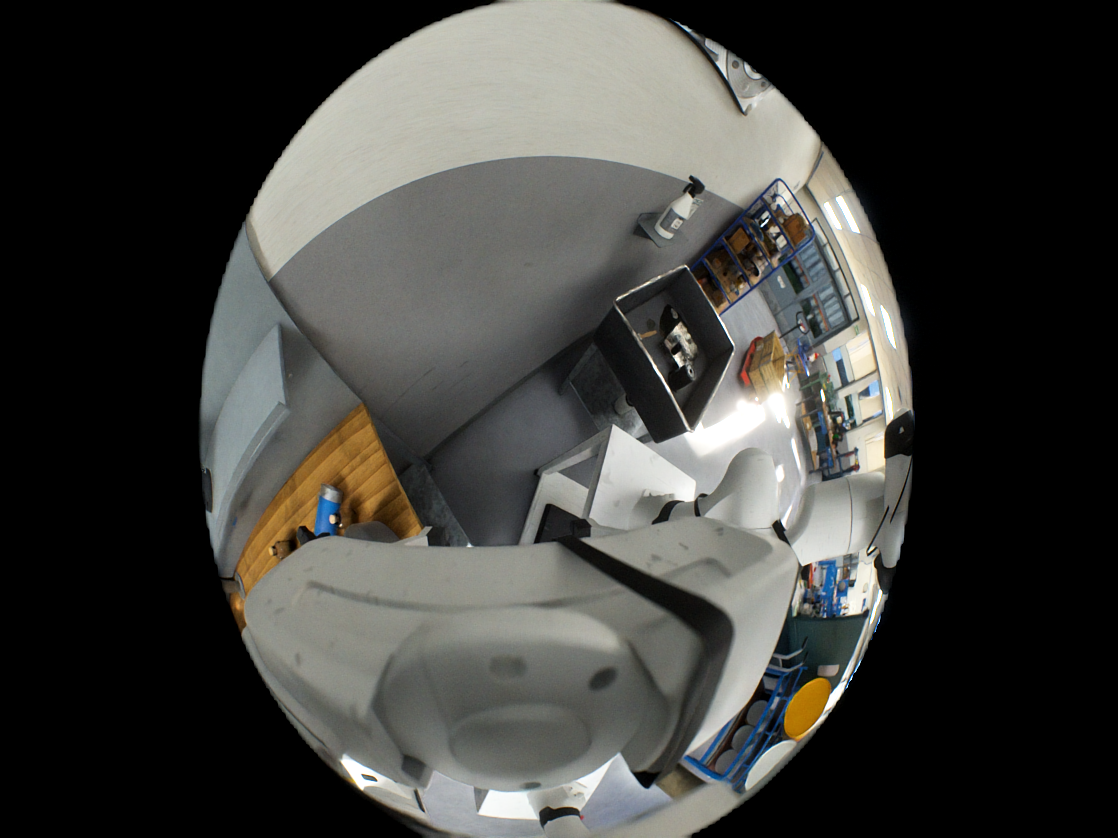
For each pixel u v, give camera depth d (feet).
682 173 1.873
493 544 4.341
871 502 0.342
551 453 5.143
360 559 0.203
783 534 0.789
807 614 3.131
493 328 2.479
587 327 5.299
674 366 4.089
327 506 1.139
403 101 0.326
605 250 2.671
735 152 1.692
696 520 0.319
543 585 0.211
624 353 3.260
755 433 8.702
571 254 2.281
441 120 0.519
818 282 9.991
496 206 1.184
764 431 9.202
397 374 1.767
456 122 0.570
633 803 3.134
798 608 3.398
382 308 1.150
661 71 0.558
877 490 0.321
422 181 0.726
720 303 7.173
